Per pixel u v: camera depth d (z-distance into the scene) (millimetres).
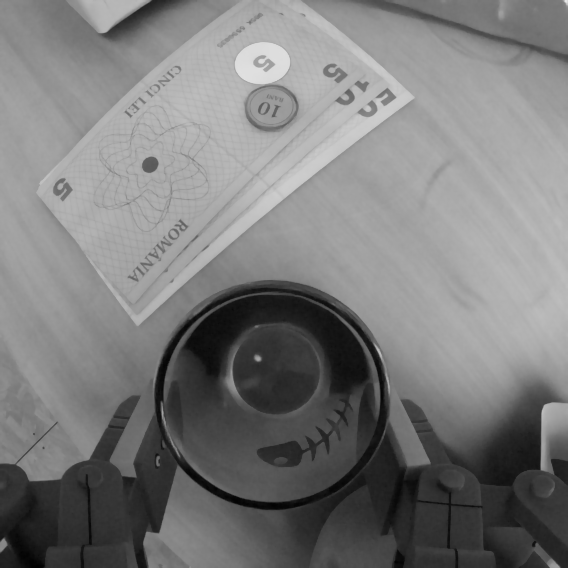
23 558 56
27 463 994
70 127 149
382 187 147
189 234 143
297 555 139
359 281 145
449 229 147
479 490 62
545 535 50
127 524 55
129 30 152
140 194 144
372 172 148
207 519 140
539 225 147
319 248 146
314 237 146
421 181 148
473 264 146
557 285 146
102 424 142
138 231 144
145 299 143
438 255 146
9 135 149
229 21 149
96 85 150
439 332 144
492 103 150
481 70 151
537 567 59
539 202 148
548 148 149
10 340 144
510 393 143
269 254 146
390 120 149
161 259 143
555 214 147
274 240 146
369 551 91
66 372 143
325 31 151
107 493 60
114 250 143
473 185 148
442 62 151
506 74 151
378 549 90
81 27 152
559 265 146
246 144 146
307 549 139
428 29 152
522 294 145
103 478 63
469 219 147
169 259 143
